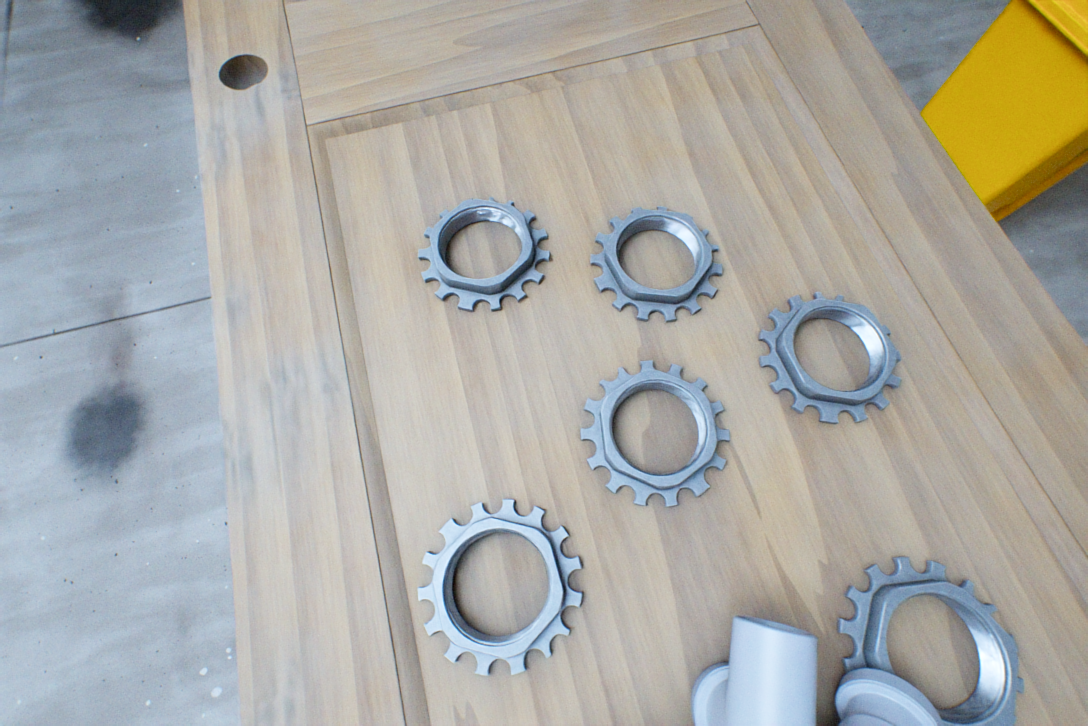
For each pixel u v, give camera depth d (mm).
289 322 444
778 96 548
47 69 1516
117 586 1045
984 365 433
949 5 1627
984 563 389
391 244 483
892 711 312
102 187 1378
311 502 392
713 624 374
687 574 385
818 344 450
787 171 515
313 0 580
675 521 399
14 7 1601
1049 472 403
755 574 386
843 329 455
